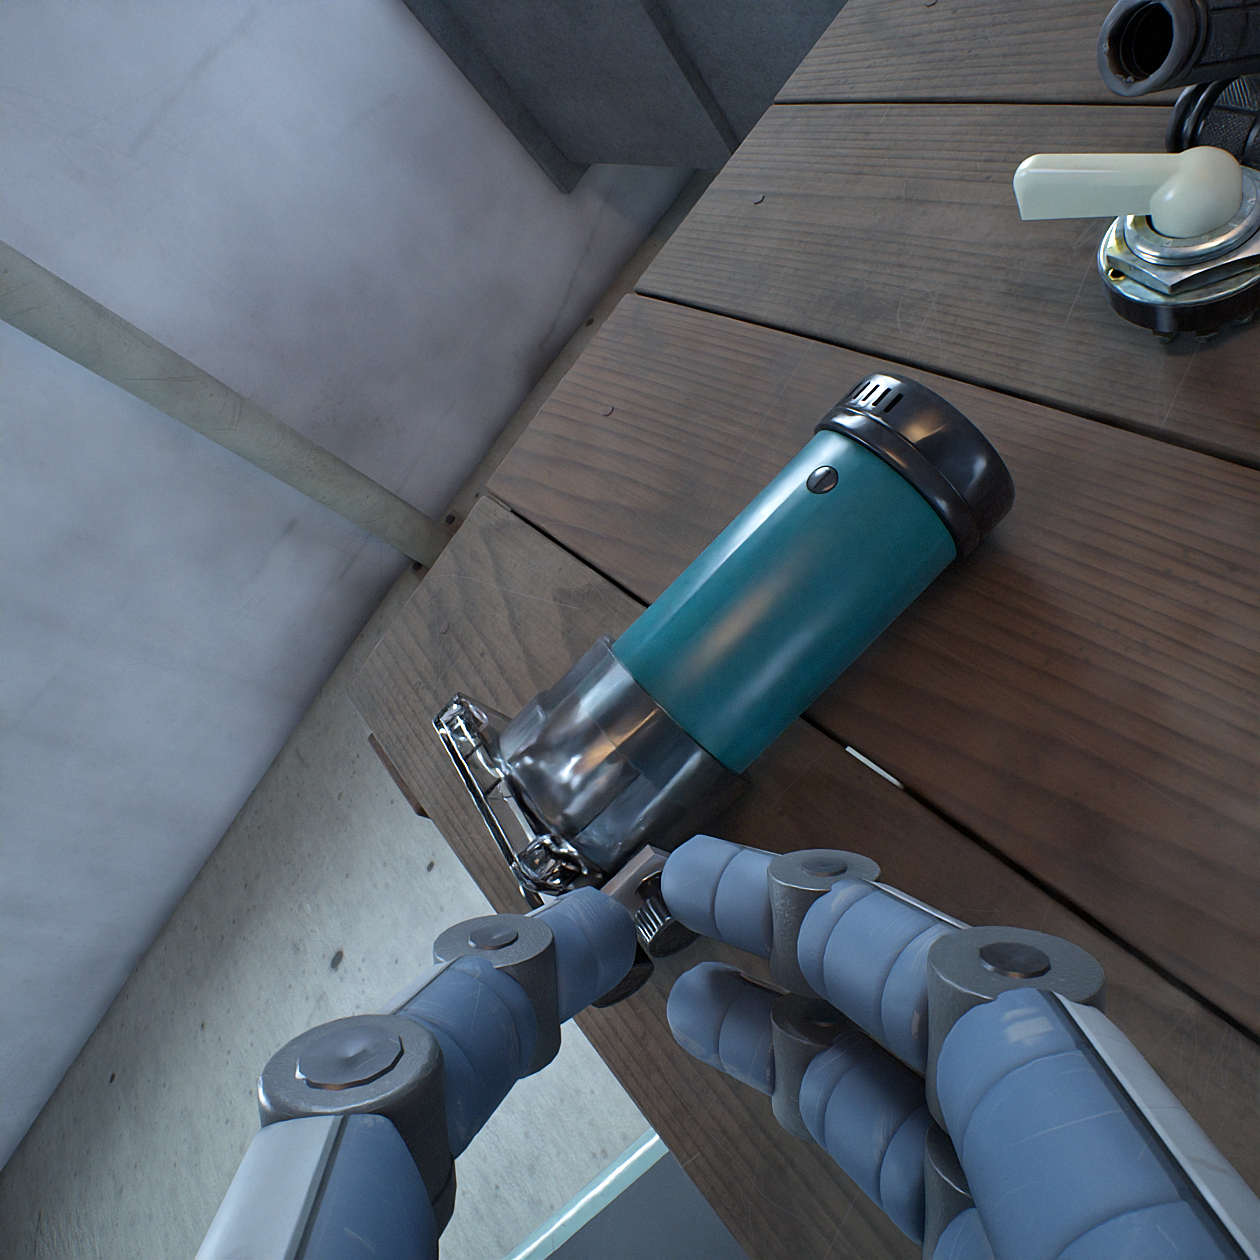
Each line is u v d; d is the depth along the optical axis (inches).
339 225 51.16
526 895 10.59
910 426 9.39
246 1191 2.57
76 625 52.60
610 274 65.23
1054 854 9.14
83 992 65.95
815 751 11.50
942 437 9.28
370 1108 3.00
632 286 63.79
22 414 45.21
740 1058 4.52
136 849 63.05
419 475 63.53
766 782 11.76
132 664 56.22
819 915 3.96
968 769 10.13
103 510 50.45
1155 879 8.43
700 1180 9.97
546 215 59.46
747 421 14.84
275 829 63.22
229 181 46.16
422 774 16.26
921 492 9.40
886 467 9.50
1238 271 9.24
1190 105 10.67
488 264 58.64
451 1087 3.47
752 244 16.81
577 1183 37.05
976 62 15.06
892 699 11.12
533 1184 38.33
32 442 46.19
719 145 41.96
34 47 37.93
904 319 13.61
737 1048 4.54
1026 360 11.90
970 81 14.95
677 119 43.54
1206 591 9.23
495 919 4.85
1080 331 11.54
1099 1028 2.61
